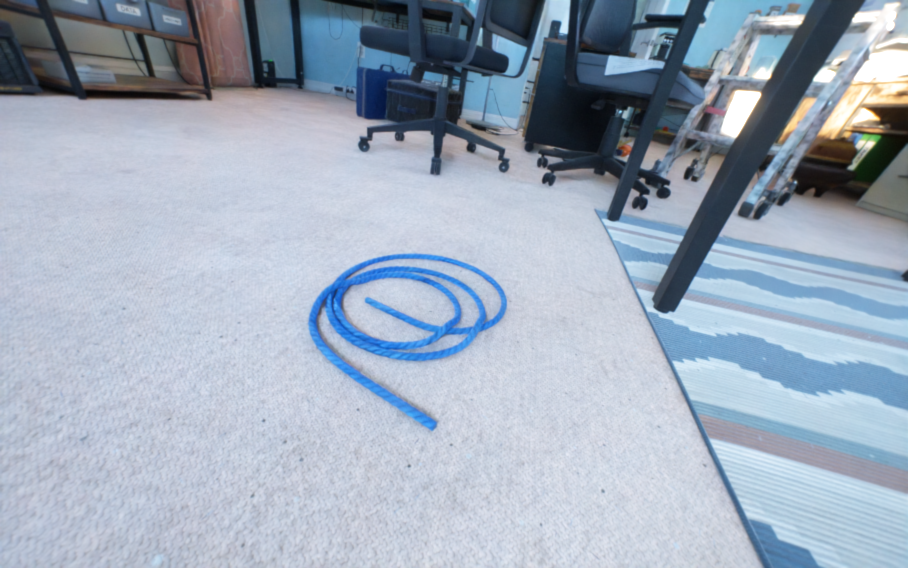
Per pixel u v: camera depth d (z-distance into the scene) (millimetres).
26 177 728
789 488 371
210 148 1120
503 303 584
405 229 807
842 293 884
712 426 427
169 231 632
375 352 444
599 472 355
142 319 438
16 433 308
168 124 1294
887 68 2562
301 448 328
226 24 2375
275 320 474
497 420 391
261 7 2745
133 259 543
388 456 335
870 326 742
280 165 1081
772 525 334
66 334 402
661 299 635
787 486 373
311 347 442
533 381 453
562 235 939
